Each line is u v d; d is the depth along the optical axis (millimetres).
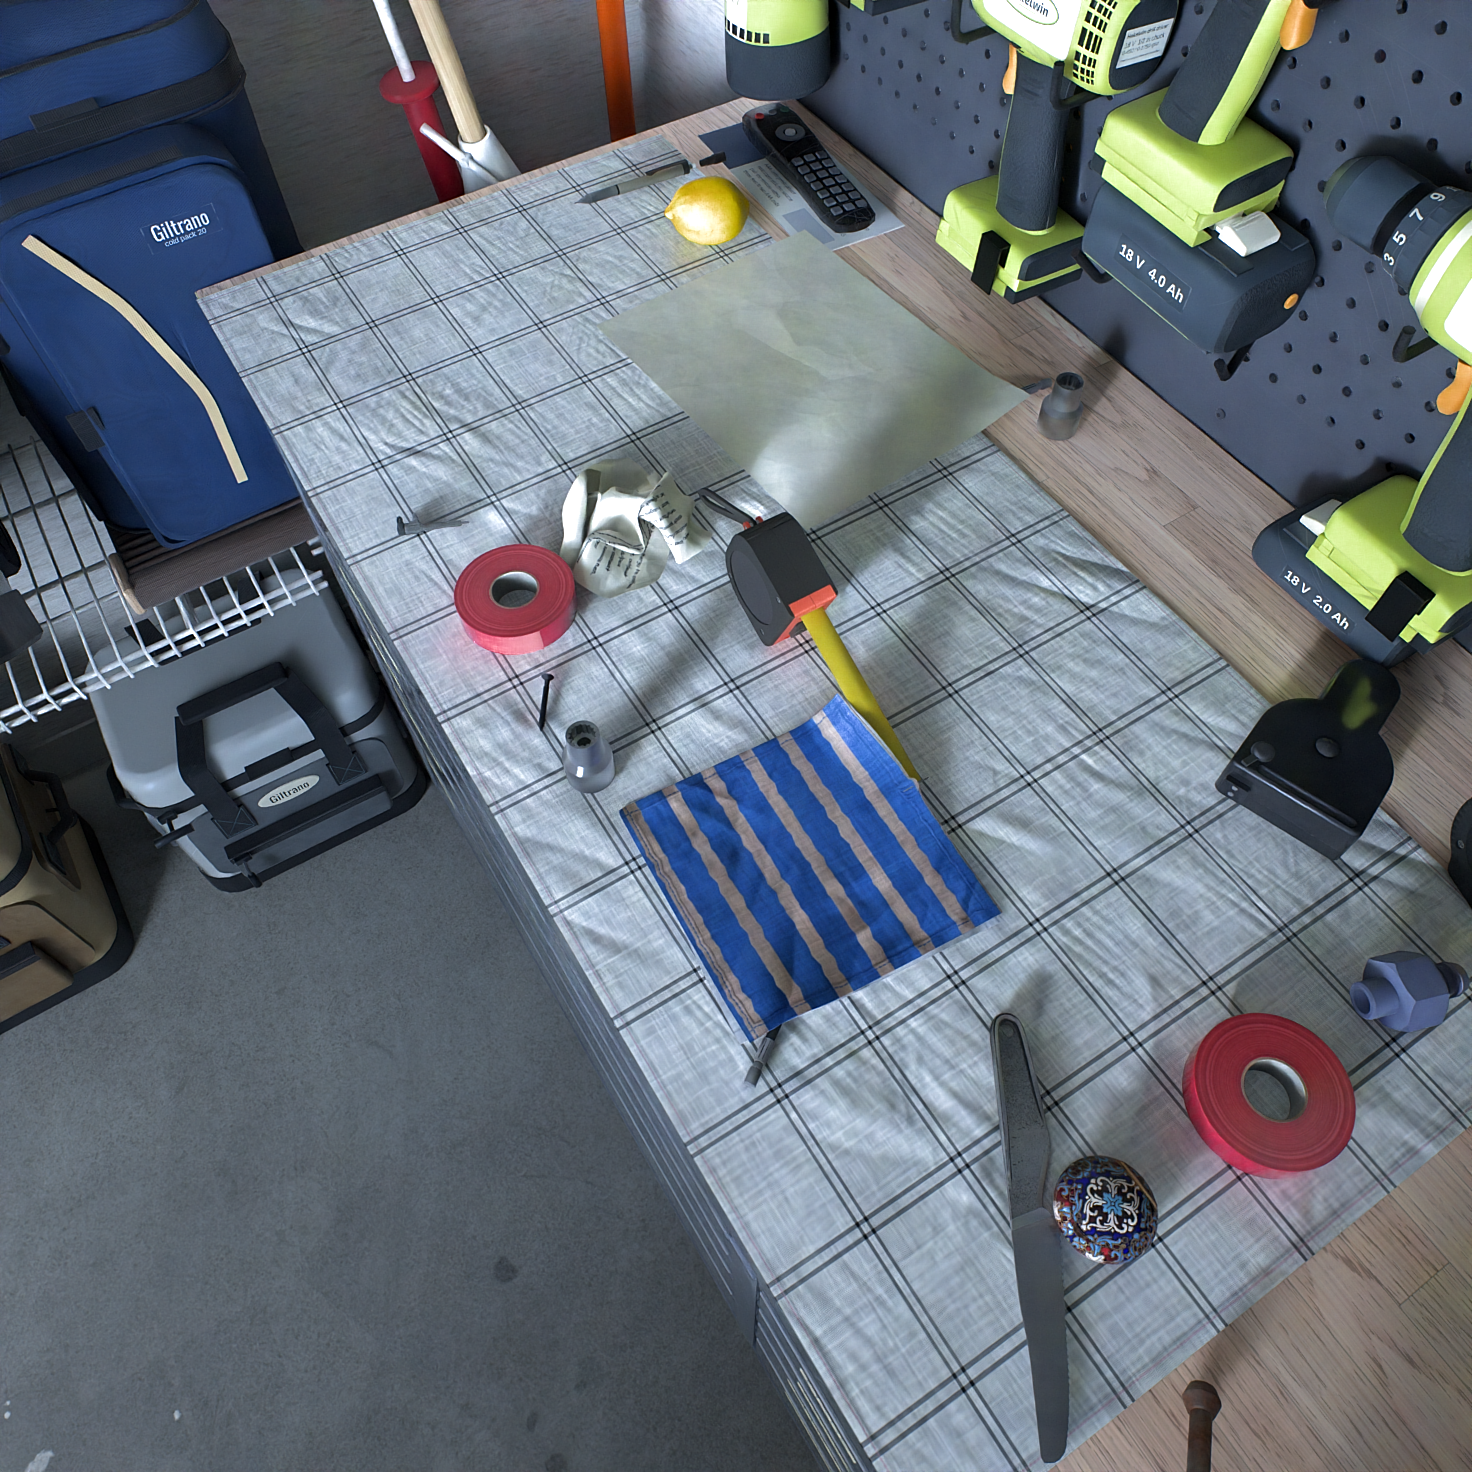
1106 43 684
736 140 1062
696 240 956
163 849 1683
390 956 1588
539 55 1341
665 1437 1274
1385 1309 531
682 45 1317
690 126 1078
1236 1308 531
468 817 1216
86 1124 1469
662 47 1359
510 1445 1272
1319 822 640
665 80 1390
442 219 1001
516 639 729
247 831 1539
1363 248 617
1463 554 648
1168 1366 519
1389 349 687
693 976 624
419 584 776
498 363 897
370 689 1483
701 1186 764
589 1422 1283
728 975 621
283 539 1197
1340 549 693
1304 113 663
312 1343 1329
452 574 781
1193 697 717
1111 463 830
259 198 1011
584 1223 1397
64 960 1490
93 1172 1436
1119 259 731
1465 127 590
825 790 682
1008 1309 533
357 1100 1481
